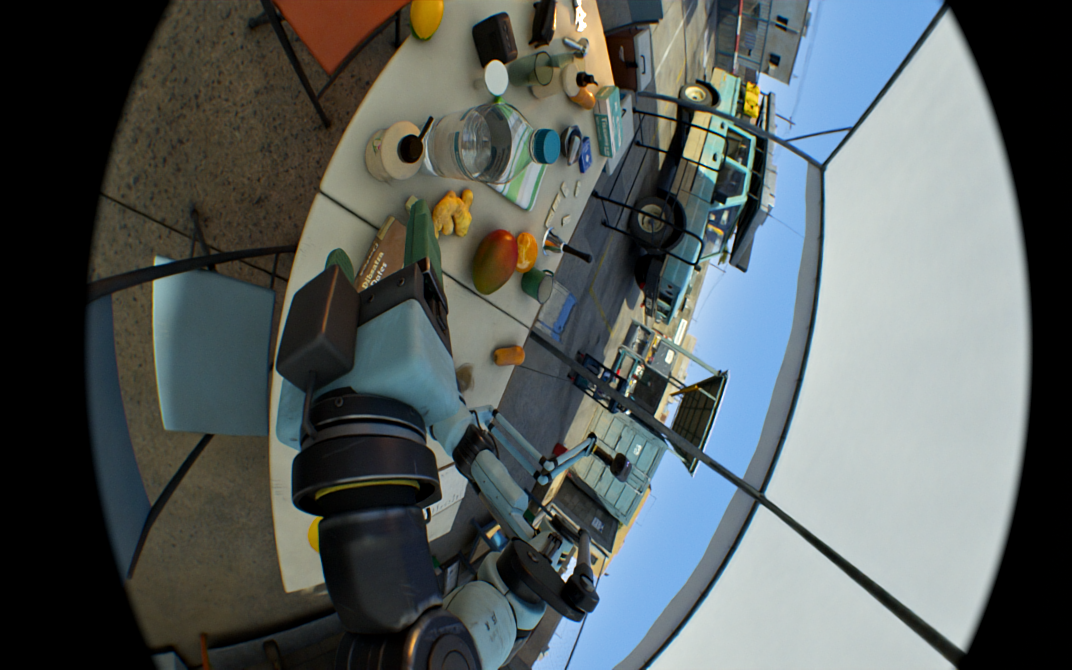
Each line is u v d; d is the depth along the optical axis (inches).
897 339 14.40
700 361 236.75
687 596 50.98
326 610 34.64
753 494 40.85
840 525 19.01
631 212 135.35
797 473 37.20
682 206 121.73
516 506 15.20
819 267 46.02
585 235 97.88
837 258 37.56
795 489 36.00
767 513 42.40
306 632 23.54
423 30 7.89
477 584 4.13
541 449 156.36
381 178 10.84
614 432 264.94
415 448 2.98
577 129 23.63
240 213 10.64
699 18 113.68
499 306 27.53
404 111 10.65
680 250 119.39
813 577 19.82
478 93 14.27
